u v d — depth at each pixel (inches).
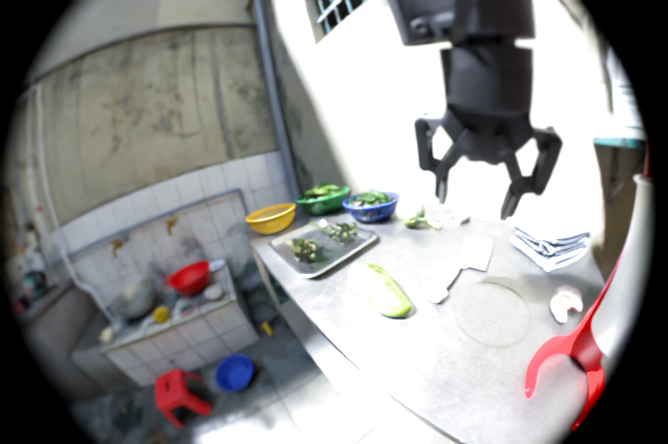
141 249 36.90
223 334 32.77
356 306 11.72
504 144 3.57
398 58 19.96
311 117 42.81
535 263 8.52
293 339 38.14
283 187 63.52
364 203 26.39
